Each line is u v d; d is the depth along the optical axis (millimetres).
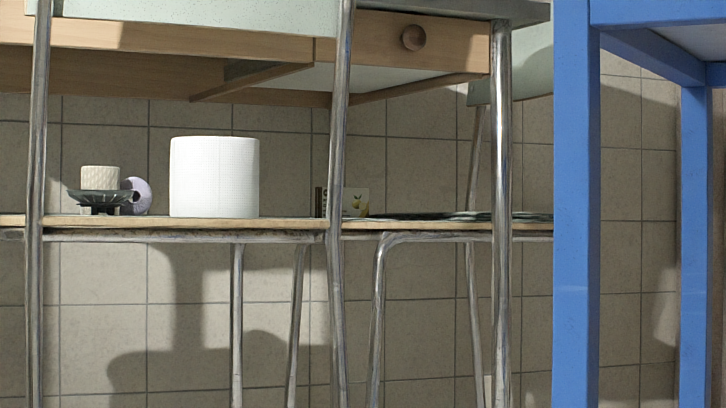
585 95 922
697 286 1296
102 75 1921
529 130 2374
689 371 1296
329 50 1520
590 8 924
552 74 1888
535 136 2380
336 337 1353
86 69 1909
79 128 1976
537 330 2372
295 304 1973
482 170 2323
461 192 2301
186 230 1333
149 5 1244
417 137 2262
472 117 2316
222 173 1414
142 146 2024
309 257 2158
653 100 2518
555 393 926
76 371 1963
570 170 926
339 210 1367
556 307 928
